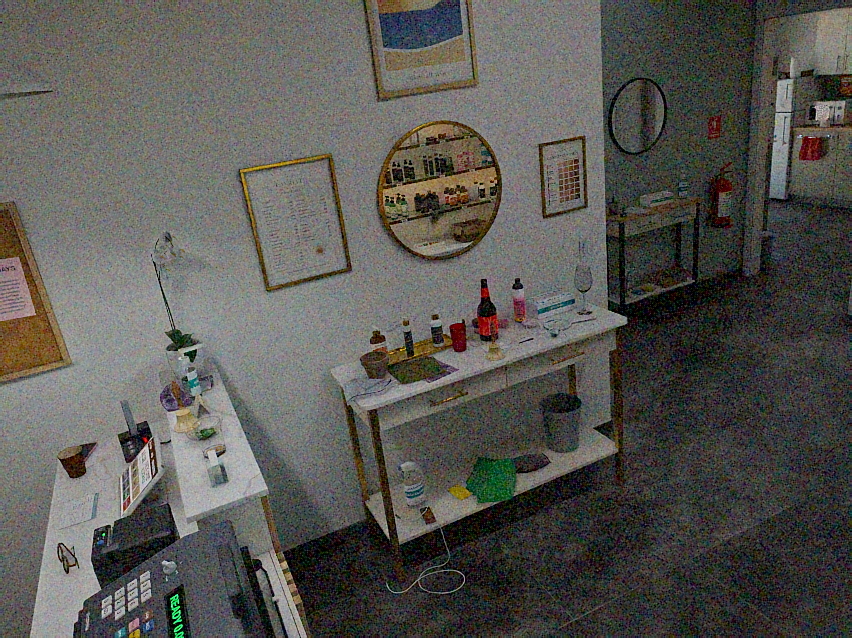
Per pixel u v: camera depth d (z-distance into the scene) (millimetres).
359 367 2731
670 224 4844
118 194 2245
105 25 2093
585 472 3308
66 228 2205
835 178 7253
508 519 3043
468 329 2972
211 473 1722
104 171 2207
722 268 5585
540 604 2542
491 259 2978
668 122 4883
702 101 4969
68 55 2072
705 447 3374
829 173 7300
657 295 5325
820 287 5205
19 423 2312
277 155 2438
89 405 2398
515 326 2931
